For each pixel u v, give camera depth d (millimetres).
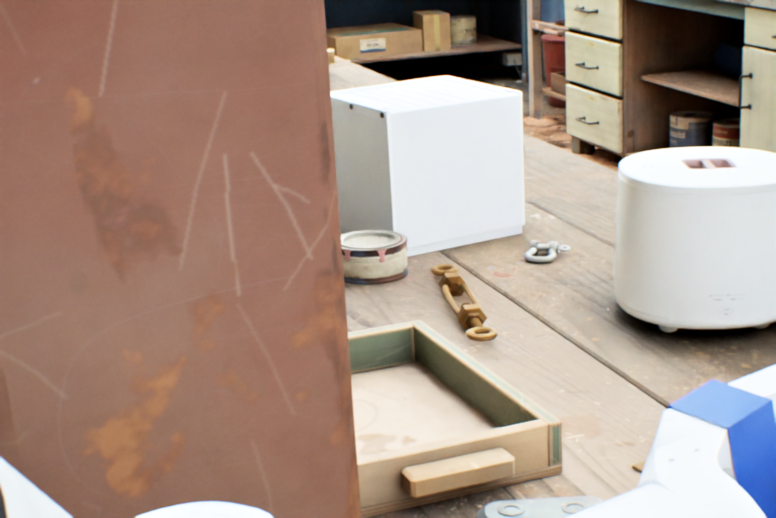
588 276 1473
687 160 1300
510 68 7592
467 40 7169
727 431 467
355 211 1624
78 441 586
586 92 5164
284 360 605
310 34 560
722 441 460
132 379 585
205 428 604
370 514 964
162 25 539
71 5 525
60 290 562
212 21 545
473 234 1608
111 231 560
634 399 1146
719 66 4902
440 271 1468
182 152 559
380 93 1626
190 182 564
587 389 1172
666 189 1221
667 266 1243
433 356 1186
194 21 543
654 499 437
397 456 957
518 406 1040
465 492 989
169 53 544
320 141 577
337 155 1631
